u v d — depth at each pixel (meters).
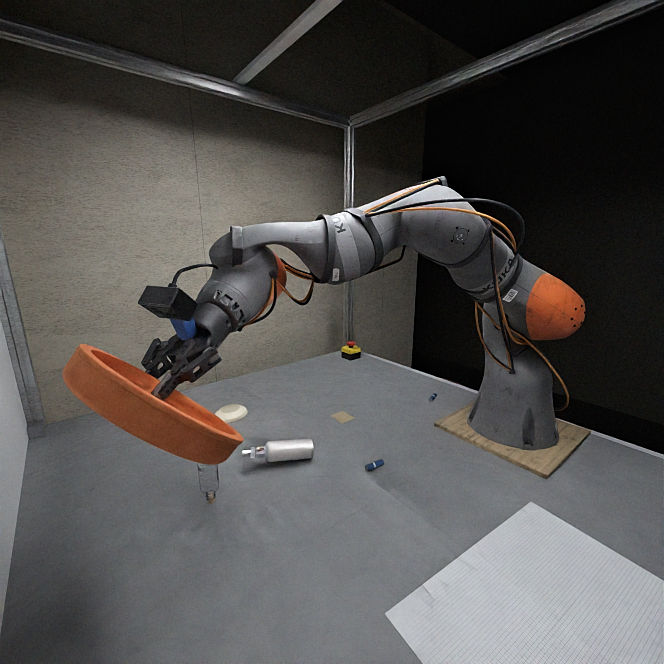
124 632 0.487
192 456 0.345
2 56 1.078
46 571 0.580
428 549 0.617
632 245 2.373
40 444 0.952
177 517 0.693
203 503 0.730
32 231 1.199
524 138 2.794
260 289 0.629
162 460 0.877
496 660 0.452
